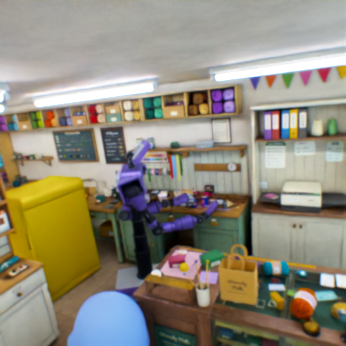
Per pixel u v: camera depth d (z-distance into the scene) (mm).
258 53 1576
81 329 1516
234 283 1670
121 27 730
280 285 1796
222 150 3453
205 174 3645
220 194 3424
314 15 833
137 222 2936
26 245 3195
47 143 4763
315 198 2749
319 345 1420
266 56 1769
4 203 2396
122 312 1582
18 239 3305
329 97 2820
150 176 4028
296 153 3088
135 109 3823
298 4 701
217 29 876
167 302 1766
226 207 3000
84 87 2616
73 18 614
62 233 3377
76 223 3539
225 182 3557
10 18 568
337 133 2756
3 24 599
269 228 3042
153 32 822
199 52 1300
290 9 739
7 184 5594
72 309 3162
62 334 2821
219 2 618
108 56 1134
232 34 978
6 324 2237
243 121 3255
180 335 1812
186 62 1618
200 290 1654
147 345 1670
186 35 912
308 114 2929
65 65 1233
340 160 2922
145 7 596
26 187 3408
